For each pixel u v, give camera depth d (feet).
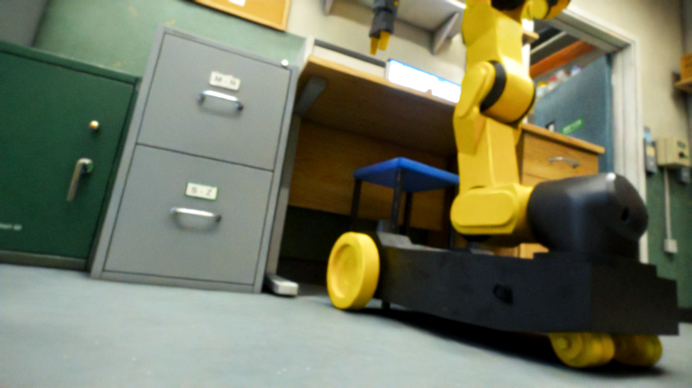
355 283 3.039
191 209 3.407
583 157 5.143
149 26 5.369
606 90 9.835
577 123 10.793
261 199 3.651
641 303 2.158
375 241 3.299
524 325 2.089
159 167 3.360
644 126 9.276
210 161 3.528
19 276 2.718
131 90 3.910
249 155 3.670
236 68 3.749
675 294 2.373
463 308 2.331
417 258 2.761
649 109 9.483
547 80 14.790
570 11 8.860
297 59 5.013
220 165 3.556
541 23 15.228
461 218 3.028
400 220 5.805
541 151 4.865
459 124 3.367
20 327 1.444
